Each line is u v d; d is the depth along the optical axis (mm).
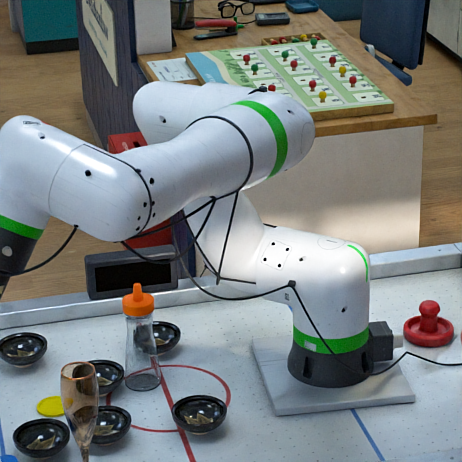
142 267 2648
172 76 4063
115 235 1649
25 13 6583
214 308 2685
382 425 2293
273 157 1924
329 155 3694
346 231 3809
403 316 2635
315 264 2307
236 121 1883
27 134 1692
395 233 3850
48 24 6633
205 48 4308
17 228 1695
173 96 2072
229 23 4406
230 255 2340
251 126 1892
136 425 2313
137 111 2096
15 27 7055
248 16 4621
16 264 1715
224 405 2292
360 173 3740
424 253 2804
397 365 2438
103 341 2578
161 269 2660
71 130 5738
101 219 1638
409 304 2679
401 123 3703
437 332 2548
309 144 2025
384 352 2415
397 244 3867
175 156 1744
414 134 3727
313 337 2352
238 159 1853
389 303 2685
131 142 3963
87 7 5145
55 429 2264
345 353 2359
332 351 2301
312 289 2311
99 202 1635
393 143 3724
